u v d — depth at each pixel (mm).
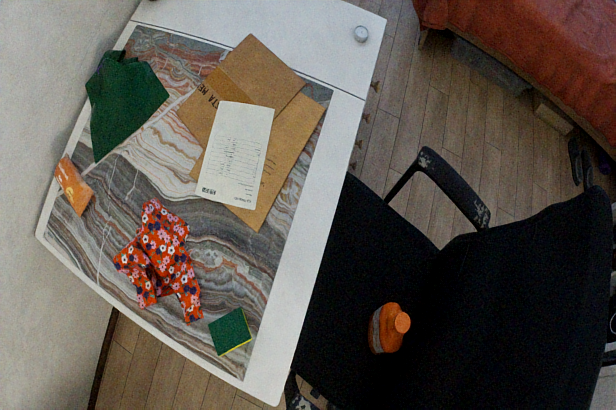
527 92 1843
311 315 983
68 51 748
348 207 1065
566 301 445
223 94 865
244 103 854
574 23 1268
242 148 821
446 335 725
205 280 753
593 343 349
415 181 1642
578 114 1452
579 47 1225
